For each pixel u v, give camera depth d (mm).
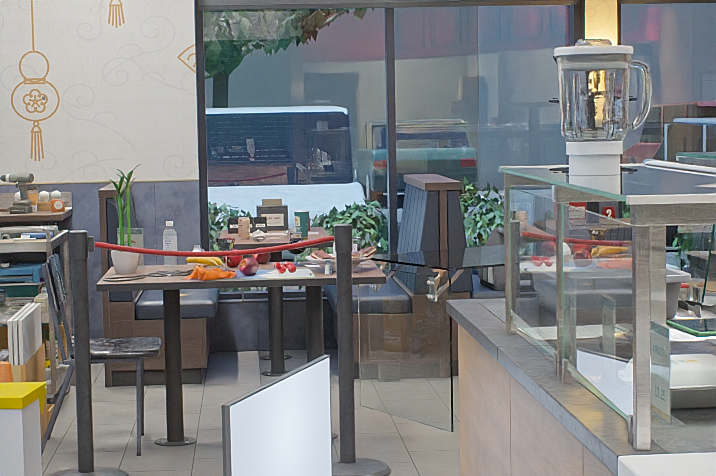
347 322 6223
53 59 9382
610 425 2883
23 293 8234
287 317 9594
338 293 6224
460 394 4803
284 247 6203
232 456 4549
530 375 3445
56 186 9429
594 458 2944
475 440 4505
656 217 2629
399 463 6448
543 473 3464
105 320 8377
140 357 6671
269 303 9264
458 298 8511
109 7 9384
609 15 9613
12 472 4505
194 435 7095
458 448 6714
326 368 5386
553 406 3176
